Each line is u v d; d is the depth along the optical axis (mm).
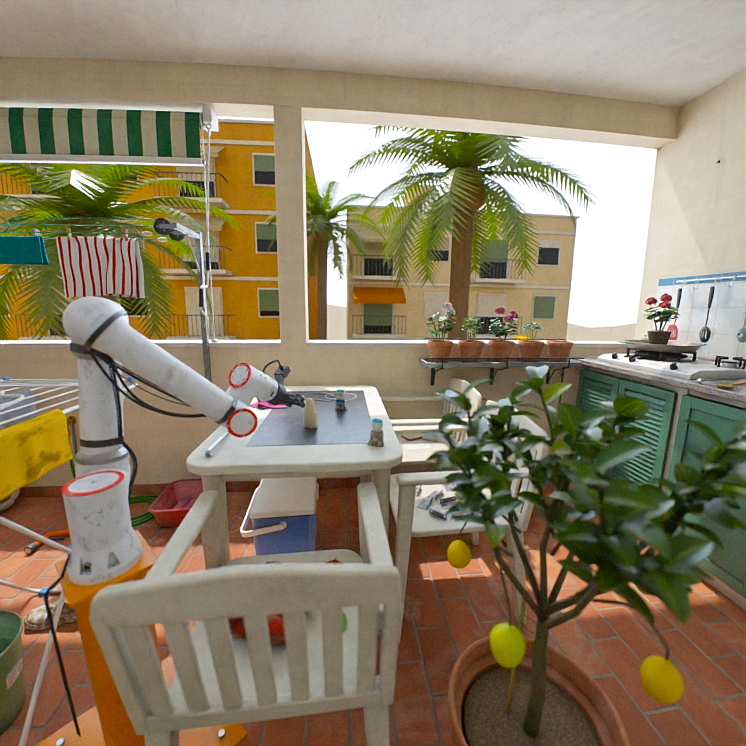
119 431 863
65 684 744
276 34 1619
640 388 1808
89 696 1014
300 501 1545
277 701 631
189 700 593
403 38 1642
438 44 1676
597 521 1960
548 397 684
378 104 1940
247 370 985
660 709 998
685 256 2121
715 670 1105
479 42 1656
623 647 1200
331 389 2006
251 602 529
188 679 575
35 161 1822
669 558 399
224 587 512
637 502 409
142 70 1787
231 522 1925
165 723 602
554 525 504
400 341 2270
